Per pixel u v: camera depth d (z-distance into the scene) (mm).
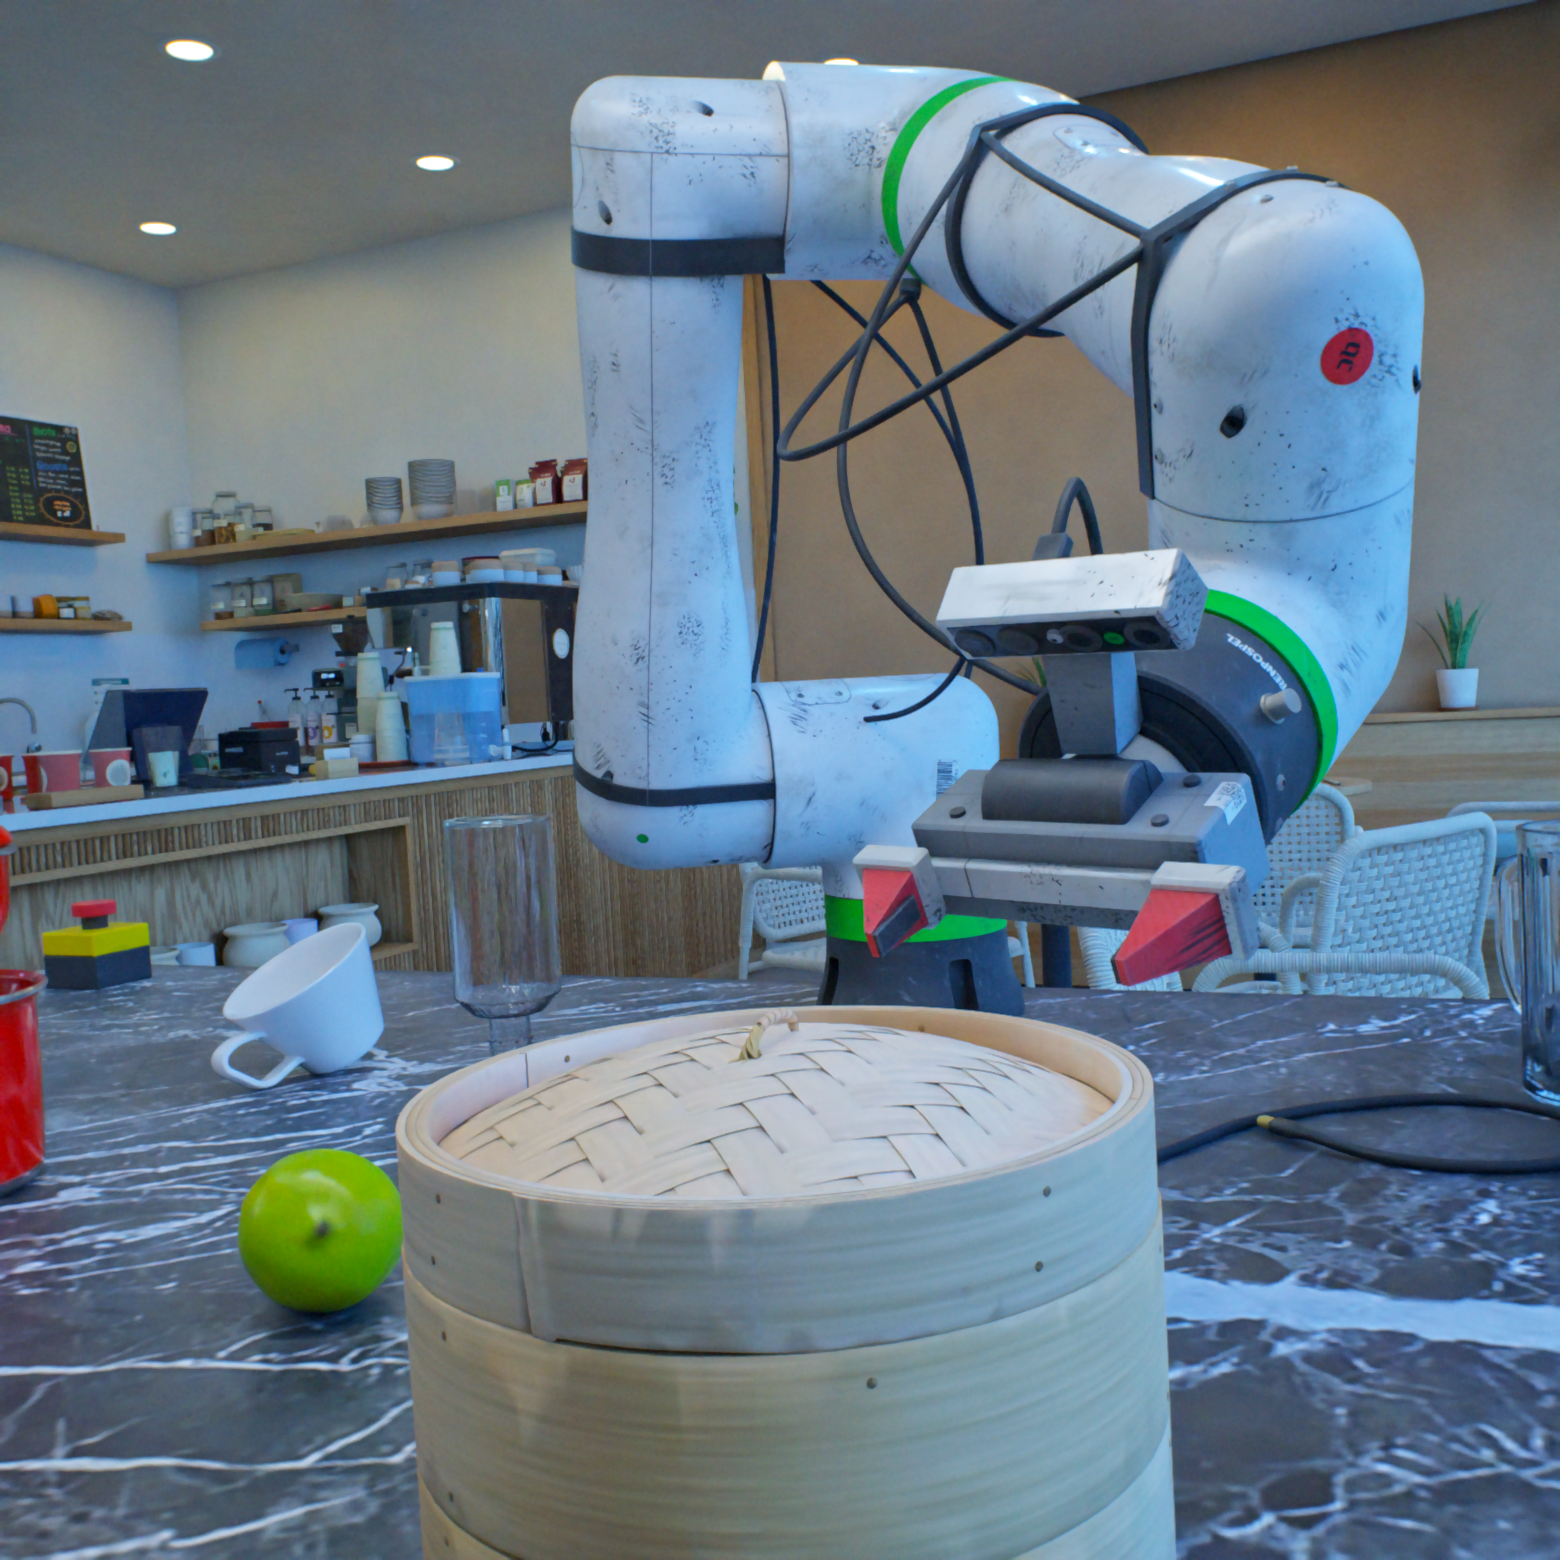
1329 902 2350
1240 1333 564
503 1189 339
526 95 5011
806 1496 321
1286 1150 774
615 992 1294
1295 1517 440
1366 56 4903
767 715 1062
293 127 5174
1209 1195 714
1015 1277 333
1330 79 4952
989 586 535
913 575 5660
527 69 4807
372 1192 620
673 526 969
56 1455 518
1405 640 4983
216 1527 466
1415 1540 425
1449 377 4873
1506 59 4741
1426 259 4875
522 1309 338
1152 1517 372
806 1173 347
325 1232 601
